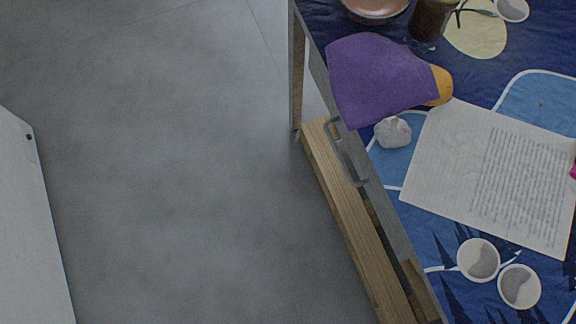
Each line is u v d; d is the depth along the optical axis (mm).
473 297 670
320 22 831
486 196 720
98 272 1582
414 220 709
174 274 1576
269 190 1670
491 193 721
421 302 1414
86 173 1701
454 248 694
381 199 797
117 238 1620
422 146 749
